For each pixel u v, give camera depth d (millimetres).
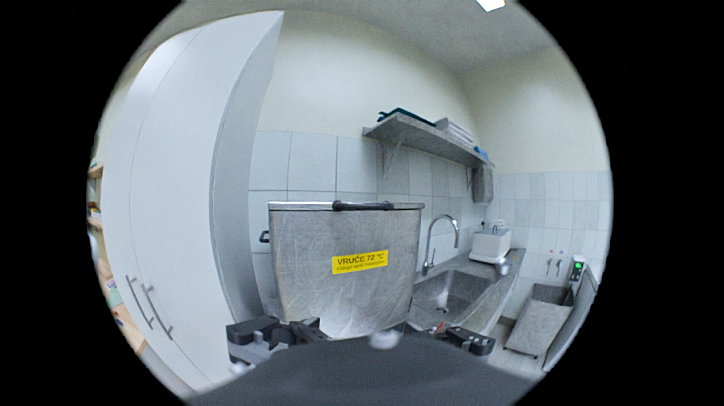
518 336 339
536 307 323
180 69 108
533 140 679
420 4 407
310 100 675
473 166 1107
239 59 190
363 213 325
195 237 186
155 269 120
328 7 579
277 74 596
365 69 790
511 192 1036
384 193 825
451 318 404
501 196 1158
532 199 783
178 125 153
